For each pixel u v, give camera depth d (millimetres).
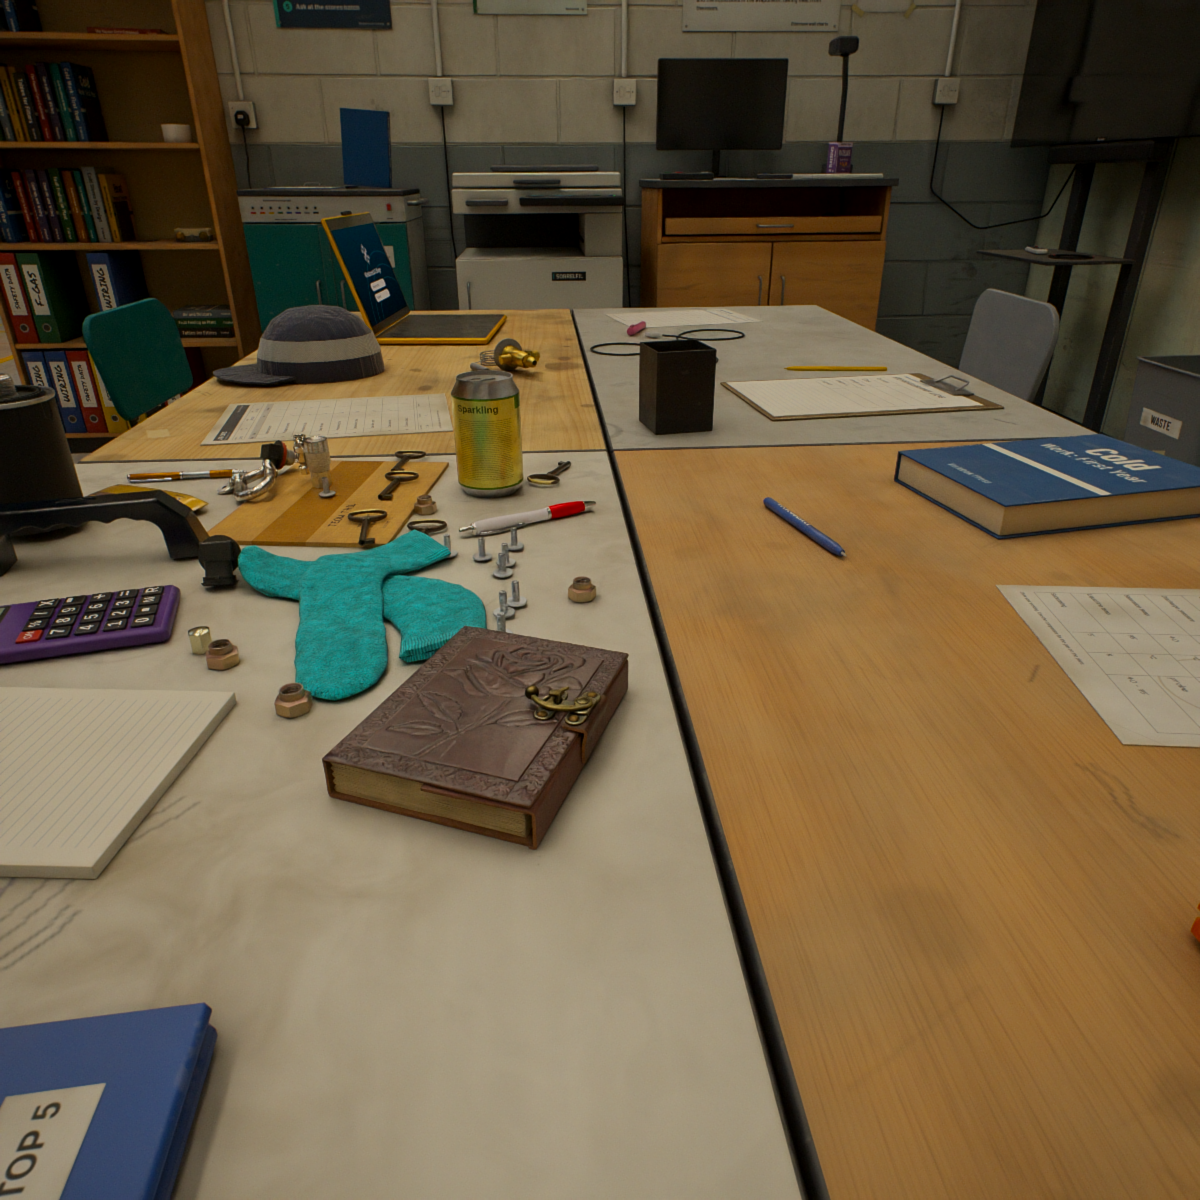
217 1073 311
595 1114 297
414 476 895
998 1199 273
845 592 665
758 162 3519
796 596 659
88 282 3529
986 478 810
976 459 864
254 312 3562
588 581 657
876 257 3177
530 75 3332
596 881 394
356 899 385
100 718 501
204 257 3519
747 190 3513
